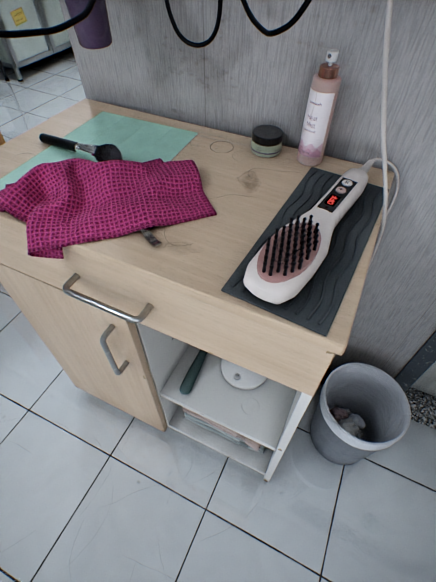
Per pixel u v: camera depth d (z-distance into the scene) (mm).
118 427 1039
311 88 505
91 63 697
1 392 1102
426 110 514
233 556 850
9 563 838
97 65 694
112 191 485
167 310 478
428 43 463
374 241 465
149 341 667
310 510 914
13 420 1047
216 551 856
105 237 456
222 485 946
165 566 836
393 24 465
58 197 484
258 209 504
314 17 494
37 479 948
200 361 858
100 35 526
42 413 1062
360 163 607
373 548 867
